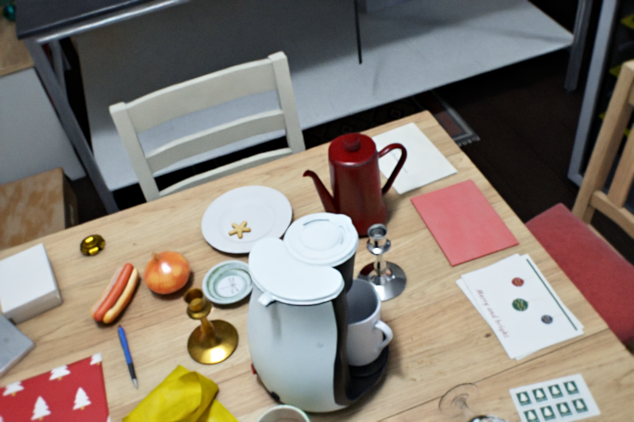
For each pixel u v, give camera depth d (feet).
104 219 4.419
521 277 3.609
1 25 8.117
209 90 4.760
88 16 5.791
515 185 7.527
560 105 8.411
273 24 9.344
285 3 9.733
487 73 9.101
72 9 5.880
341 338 2.856
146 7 5.968
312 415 3.219
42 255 4.037
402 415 3.154
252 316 3.037
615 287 4.140
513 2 8.901
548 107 8.415
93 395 3.465
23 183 7.937
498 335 3.375
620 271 4.230
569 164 7.644
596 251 4.352
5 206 7.680
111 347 3.670
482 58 8.073
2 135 7.925
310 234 2.894
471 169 4.273
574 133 8.005
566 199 7.269
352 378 3.233
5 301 3.812
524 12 8.687
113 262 4.128
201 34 9.426
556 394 3.110
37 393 3.519
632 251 6.648
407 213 4.078
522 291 3.544
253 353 3.116
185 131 7.849
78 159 8.530
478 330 3.425
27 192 7.805
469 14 8.831
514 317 3.437
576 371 3.184
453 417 3.110
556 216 4.695
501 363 3.273
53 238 4.358
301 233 2.903
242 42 9.111
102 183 7.083
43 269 3.952
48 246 4.310
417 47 8.435
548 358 3.255
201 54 9.038
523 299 3.507
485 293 3.568
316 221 2.953
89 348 3.686
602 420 2.994
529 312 3.445
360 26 8.985
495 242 3.800
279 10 9.607
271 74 4.803
